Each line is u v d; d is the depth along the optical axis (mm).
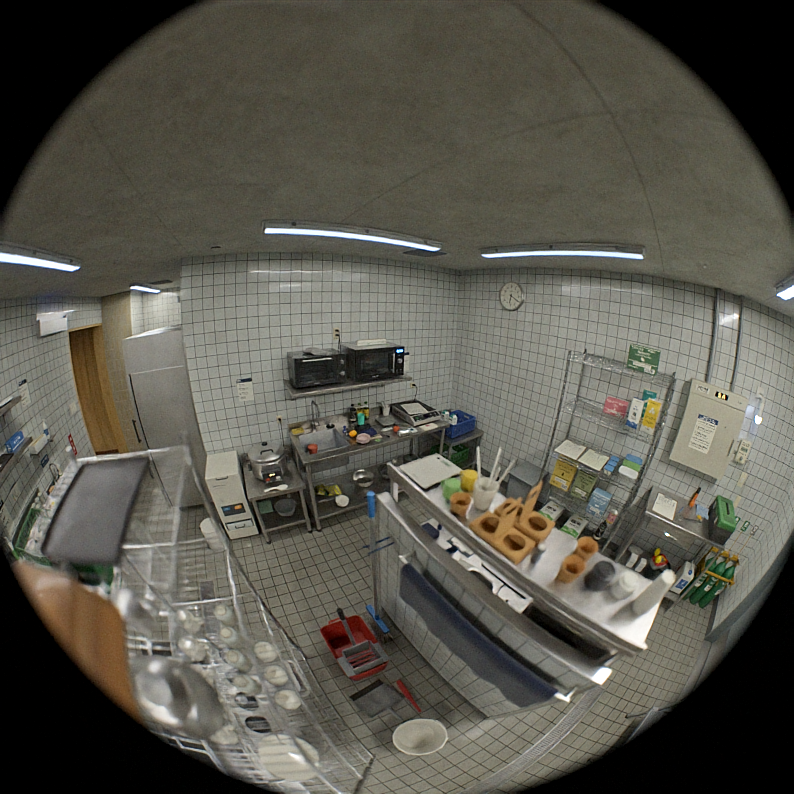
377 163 657
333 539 2157
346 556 1976
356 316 2552
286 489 1937
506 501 857
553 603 458
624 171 386
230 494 1829
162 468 1847
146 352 1606
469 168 650
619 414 1570
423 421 2695
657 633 592
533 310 2369
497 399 2914
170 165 391
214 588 1352
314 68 222
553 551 651
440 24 119
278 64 187
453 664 777
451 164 639
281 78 230
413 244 1657
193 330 1756
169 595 1088
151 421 1732
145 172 356
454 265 2742
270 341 2161
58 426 1027
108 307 2139
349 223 1327
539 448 2485
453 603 749
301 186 790
